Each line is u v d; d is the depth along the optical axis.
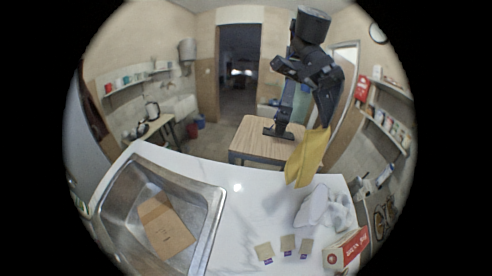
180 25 0.743
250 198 0.243
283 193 0.252
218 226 0.176
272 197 0.244
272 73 1.513
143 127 0.708
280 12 0.690
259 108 1.683
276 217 0.196
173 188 0.289
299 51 0.130
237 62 10.568
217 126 2.259
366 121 0.416
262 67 1.483
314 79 0.123
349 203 0.143
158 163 0.303
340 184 0.241
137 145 0.362
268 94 1.771
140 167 0.305
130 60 0.399
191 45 0.979
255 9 0.740
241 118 2.641
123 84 0.449
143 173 0.333
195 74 1.721
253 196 0.248
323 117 0.144
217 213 0.201
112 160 0.439
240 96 4.635
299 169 0.193
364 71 0.293
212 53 1.425
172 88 1.263
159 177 0.271
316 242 0.110
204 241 0.138
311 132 0.170
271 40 1.129
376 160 0.266
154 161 0.306
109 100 0.335
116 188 0.168
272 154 0.406
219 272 0.075
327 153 1.059
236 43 5.388
